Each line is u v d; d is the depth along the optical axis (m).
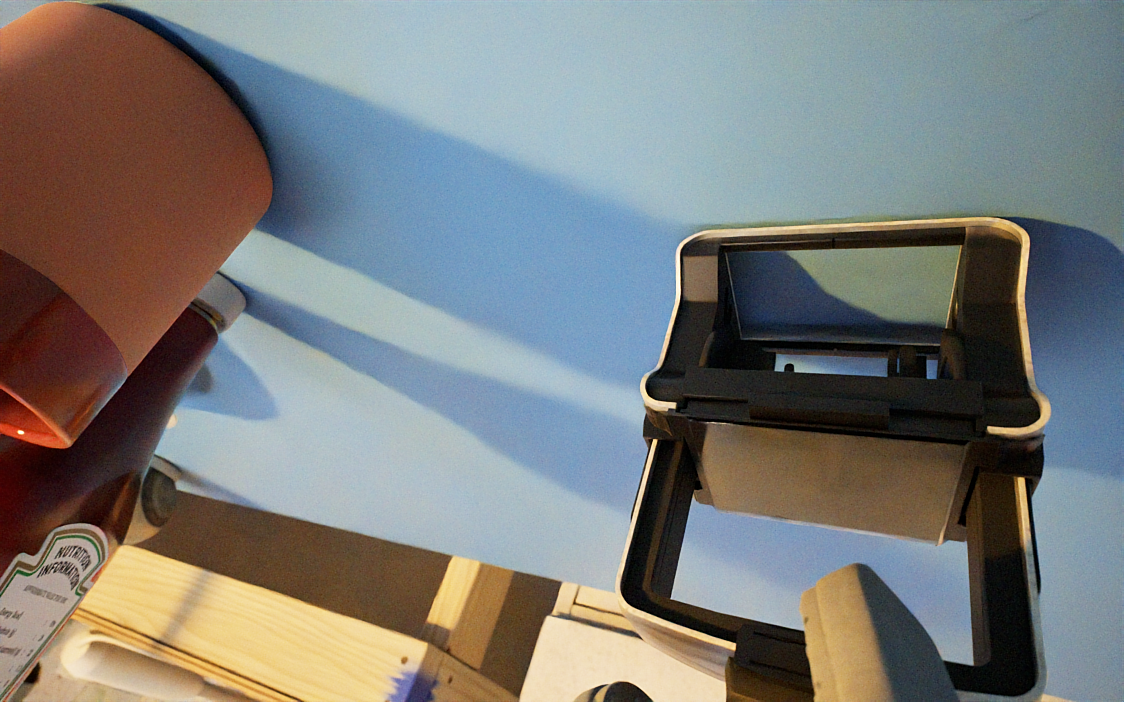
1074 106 0.118
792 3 0.119
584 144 0.160
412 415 0.336
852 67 0.125
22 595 0.203
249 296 0.286
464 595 0.683
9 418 0.182
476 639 0.704
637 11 0.129
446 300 0.238
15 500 0.194
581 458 0.312
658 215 0.171
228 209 0.186
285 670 0.651
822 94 0.131
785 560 0.334
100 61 0.159
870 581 0.092
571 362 0.245
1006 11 0.109
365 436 0.386
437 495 0.434
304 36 0.160
